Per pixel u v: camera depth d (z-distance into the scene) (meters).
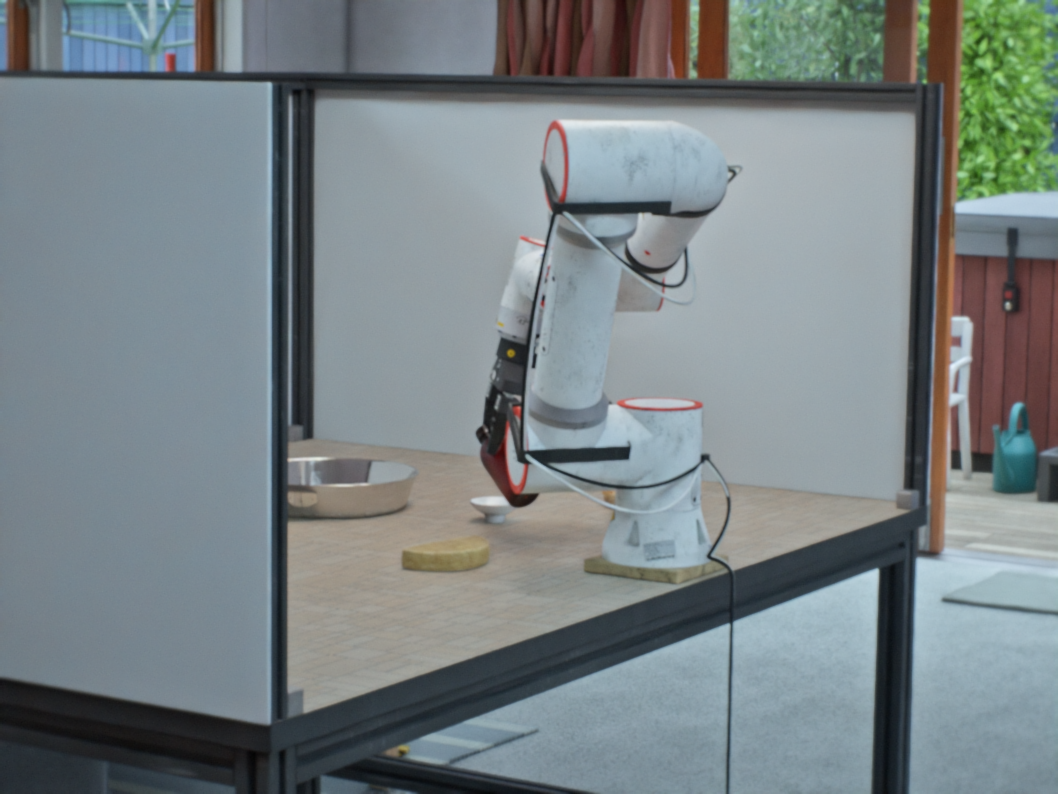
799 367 4.254
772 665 6.493
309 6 8.672
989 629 6.943
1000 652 6.672
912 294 4.104
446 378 4.621
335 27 8.802
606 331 3.412
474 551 3.582
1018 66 17.410
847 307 4.198
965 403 9.409
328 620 3.246
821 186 4.201
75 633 2.861
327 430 4.771
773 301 4.267
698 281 4.336
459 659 3.045
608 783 5.412
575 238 3.311
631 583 3.502
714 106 4.288
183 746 2.816
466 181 4.558
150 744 2.855
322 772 2.839
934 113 4.060
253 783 2.784
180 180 2.720
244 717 2.747
